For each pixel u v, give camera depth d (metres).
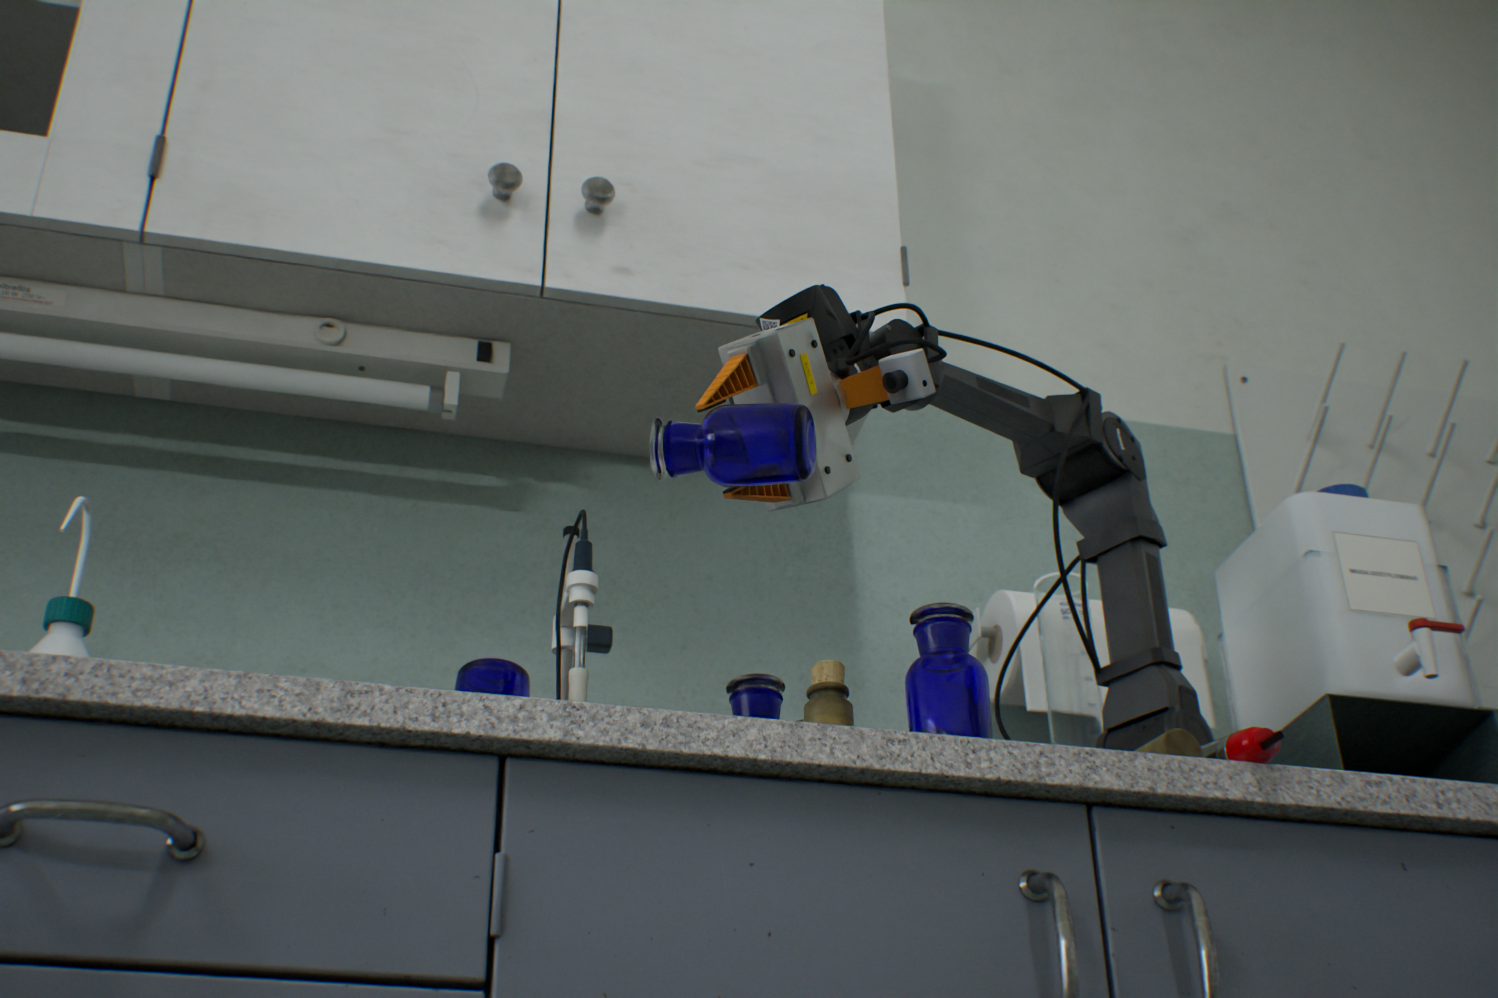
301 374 1.730
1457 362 2.368
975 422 1.559
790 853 1.106
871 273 1.826
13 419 1.823
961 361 2.164
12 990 0.959
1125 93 2.489
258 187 1.698
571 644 1.531
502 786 1.098
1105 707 1.552
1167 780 1.175
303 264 1.686
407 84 1.810
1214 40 2.596
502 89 1.837
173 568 1.780
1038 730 1.920
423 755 1.083
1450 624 1.603
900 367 1.347
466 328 1.771
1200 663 1.845
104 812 0.975
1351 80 2.623
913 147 2.335
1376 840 1.213
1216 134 2.490
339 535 1.843
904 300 1.818
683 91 1.897
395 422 1.915
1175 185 2.416
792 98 1.930
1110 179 2.392
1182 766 1.183
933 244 2.254
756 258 1.800
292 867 1.029
